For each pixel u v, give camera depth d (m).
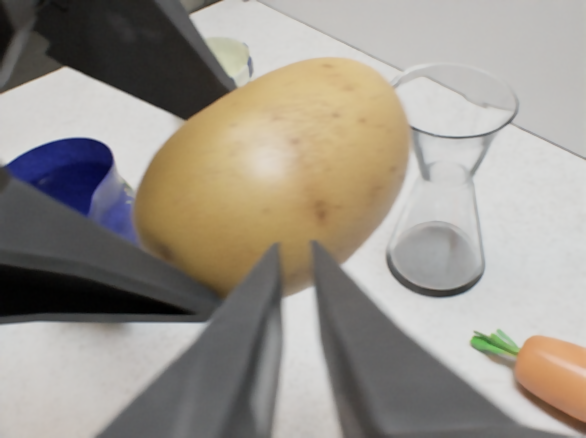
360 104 0.130
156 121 0.600
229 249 0.114
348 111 0.127
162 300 0.113
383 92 0.139
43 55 2.571
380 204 0.130
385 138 0.131
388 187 0.132
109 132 0.597
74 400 0.361
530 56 0.454
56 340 0.400
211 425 0.059
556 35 0.424
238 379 0.066
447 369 0.065
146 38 0.165
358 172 0.122
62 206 0.097
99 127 0.607
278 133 0.119
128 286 0.106
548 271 0.384
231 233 0.114
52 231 0.093
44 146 0.384
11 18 0.113
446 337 0.357
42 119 0.637
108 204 0.350
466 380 0.063
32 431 0.349
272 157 0.116
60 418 0.353
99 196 0.335
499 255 0.400
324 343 0.093
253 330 0.077
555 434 0.050
